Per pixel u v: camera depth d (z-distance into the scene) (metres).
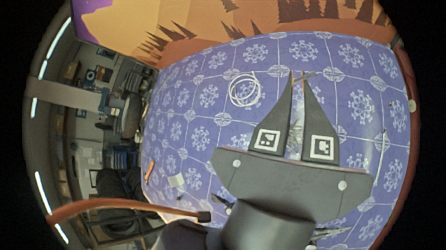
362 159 0.163
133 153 2.993
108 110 1.184
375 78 0.133
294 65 0.330
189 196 0.520
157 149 0.760
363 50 0.148
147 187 0.839
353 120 0.200
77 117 1.596
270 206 0.055
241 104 0.431
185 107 0.626
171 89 0.761
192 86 0.622
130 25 0.357
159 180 0.709
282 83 0.353
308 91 0.096
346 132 0.213
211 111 0.513
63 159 1.003
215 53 0.565
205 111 0.534
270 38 0.392
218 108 0.493
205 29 0.449
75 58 1.119
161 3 0.265
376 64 0.118
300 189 0.052
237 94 0.450
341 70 0.225
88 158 1.910
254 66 0.423
